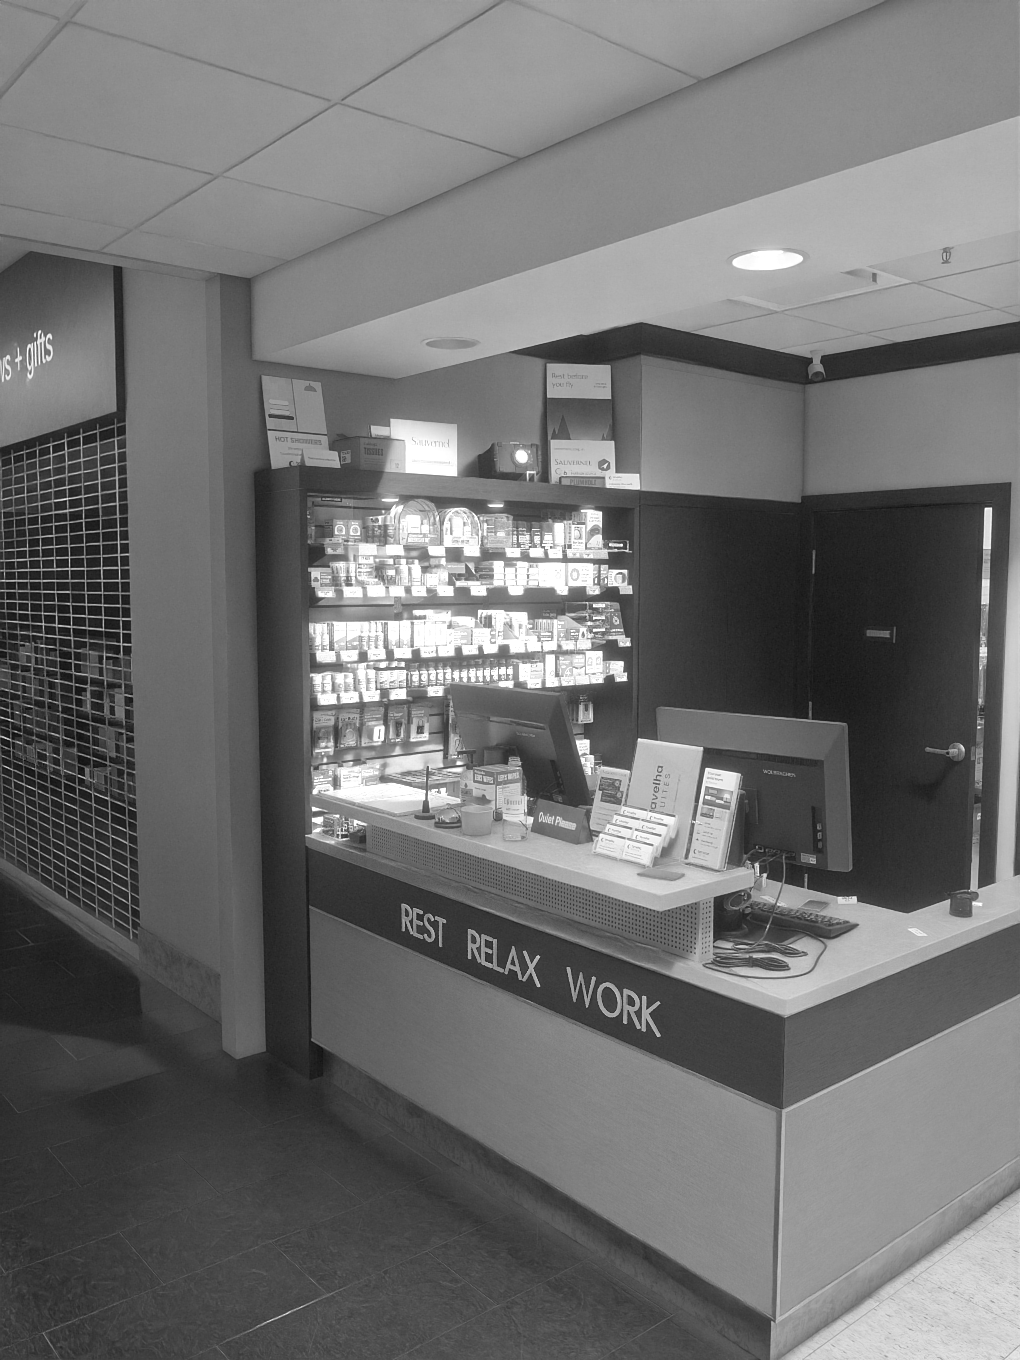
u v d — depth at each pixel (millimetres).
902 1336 2685
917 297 4331
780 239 2657
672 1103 2717
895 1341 2667
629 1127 2836
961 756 5016
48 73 2407
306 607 3949
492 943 3225
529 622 4801
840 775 2722
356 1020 3827
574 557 4746
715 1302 2706
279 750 4117
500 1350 2642
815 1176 2568
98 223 3443
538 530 4639
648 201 2600
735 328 4883
